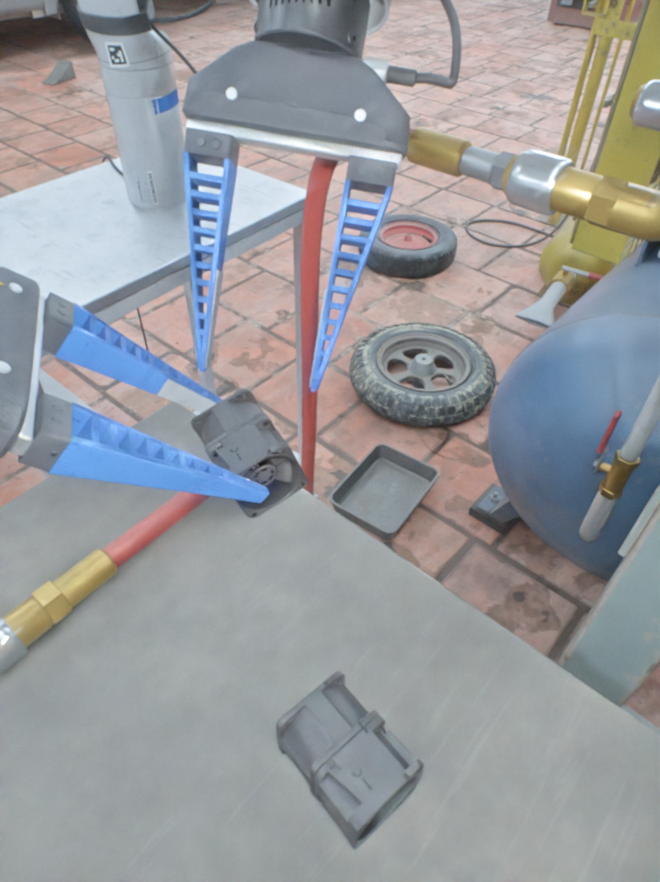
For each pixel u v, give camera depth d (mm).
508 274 2313
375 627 351
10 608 356
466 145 322
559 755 303
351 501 1509
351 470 1588
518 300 2185
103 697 320
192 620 352
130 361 320
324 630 349
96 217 839
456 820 283
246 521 403
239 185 923
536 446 941
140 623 350
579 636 345
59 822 279
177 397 342
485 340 2008
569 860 272
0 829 277
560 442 900
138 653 337
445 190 2859
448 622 354
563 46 4887
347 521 405
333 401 1779
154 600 361
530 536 1447
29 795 287
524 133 3423
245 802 286
